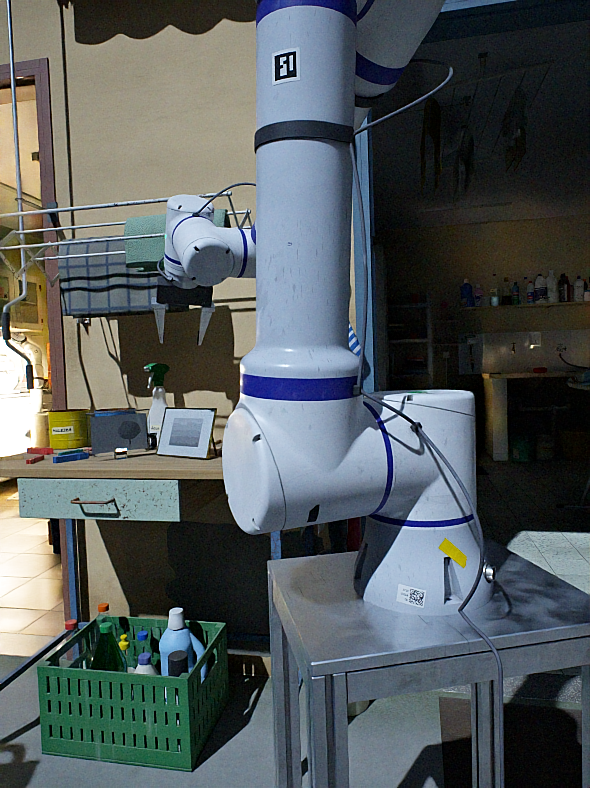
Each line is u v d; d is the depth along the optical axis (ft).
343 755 2.015
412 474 2.285
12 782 4.603
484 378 19.911
